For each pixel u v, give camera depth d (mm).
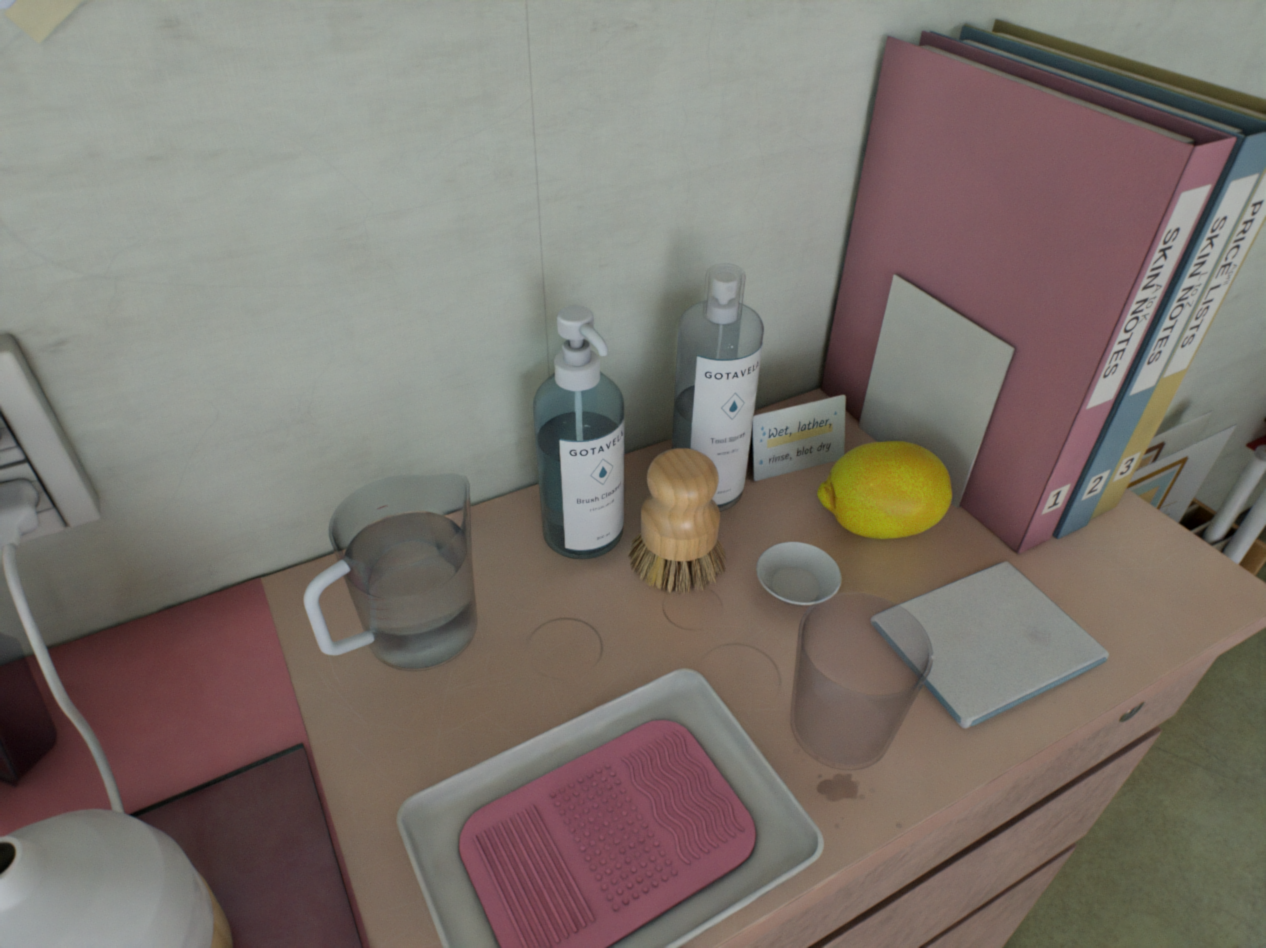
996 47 611
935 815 493
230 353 521
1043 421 589
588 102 538
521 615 601
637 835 475
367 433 602
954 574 633
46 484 490
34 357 469
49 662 442
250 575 625
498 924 439
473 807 491
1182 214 479
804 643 585
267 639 582
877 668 569
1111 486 657
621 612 604
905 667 570
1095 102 522
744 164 623
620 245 612
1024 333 581
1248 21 808
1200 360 1194
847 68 618
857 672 567
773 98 602
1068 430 573
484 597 613
